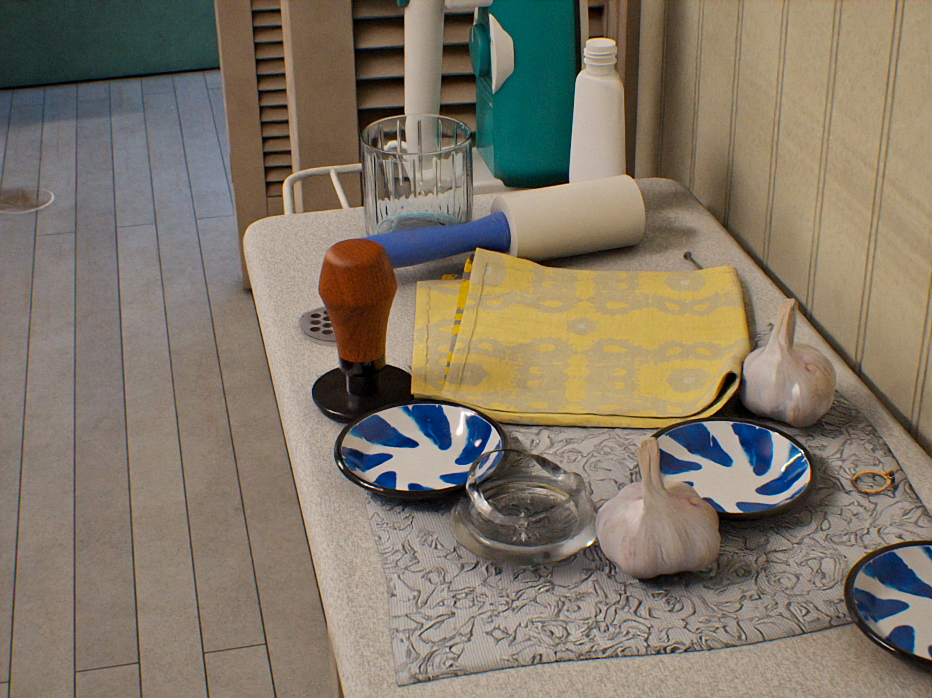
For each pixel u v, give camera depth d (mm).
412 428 902
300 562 2221
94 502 2363
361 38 1448
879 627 738
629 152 1435
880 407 925
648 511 755
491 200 1207
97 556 2240
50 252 3169
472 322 1018
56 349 2799
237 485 2399
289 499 2364
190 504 2355
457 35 1457
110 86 4085
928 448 933
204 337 2831
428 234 1067
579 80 1135
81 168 3574
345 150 1490
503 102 1225
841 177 1008
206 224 3279
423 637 740
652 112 1374
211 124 3815
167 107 3931
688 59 1266
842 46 982
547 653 729
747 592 767
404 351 994
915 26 885
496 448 867
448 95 1485
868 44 946
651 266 1099
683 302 1038
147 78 4137
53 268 3101
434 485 853
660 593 768
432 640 738
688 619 749
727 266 1071
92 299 2975
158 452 2487
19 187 3480
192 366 2736
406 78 1235
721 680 711
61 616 2118
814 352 891
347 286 878
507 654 728
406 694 706
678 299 1042
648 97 1380
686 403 918
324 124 1474
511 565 790
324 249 1132
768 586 771
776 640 735
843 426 902
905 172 920
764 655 726
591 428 907
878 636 713
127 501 2365
